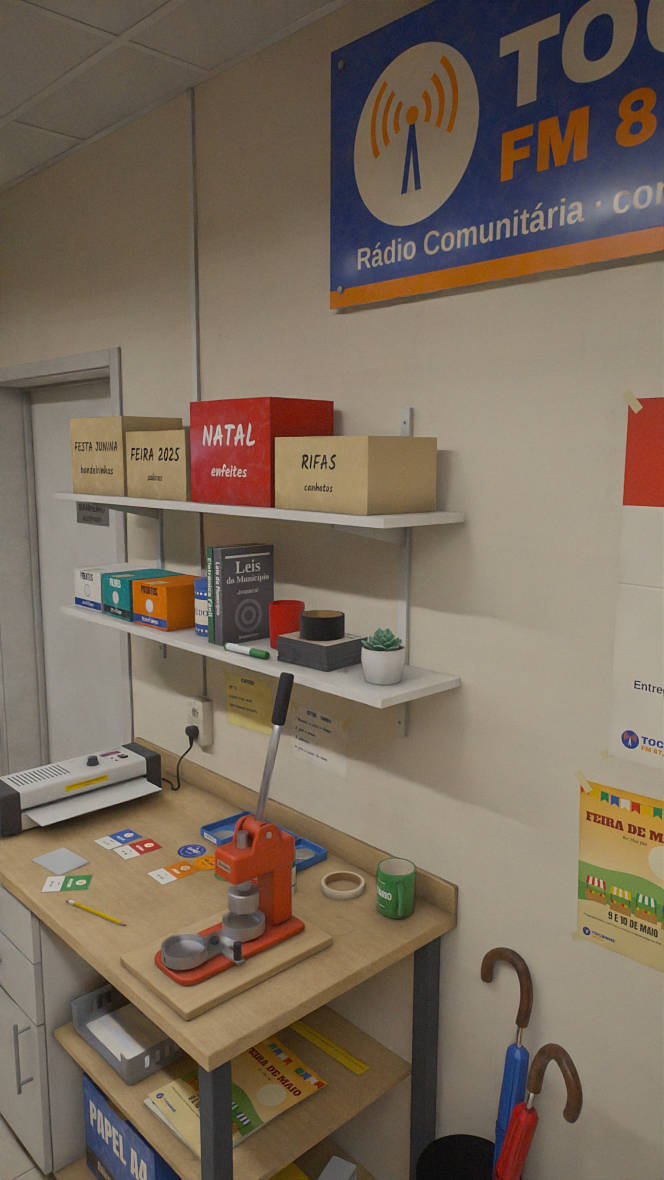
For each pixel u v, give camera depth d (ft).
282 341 6.400
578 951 5.043
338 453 5.056
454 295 5.194
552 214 4.566
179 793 7.685
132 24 5.883
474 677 5.397
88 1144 6.410
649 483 4.409
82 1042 6.120
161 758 8.259
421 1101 5.838
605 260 4.375
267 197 6.350
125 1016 6.365
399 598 5.737
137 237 7.697
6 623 11.062
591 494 4.664
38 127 7.733
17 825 6.802
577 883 4.998
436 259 5.163
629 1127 4.915
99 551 9.987
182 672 7.924
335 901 5.838
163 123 7.217
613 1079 4.960
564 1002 5.156
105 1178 6.246
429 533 5.543
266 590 6.474
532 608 5.023
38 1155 6.430
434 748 5.712
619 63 4.212
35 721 11.500
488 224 4.866
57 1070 6.319
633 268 4.355
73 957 6.298
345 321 5.895
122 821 7.093
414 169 5.213
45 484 10.849
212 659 7.538
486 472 5.161
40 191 8.961
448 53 4.942
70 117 7.513
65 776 7.134
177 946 5.021
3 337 10.022
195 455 6.131
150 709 8.431
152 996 4.805
